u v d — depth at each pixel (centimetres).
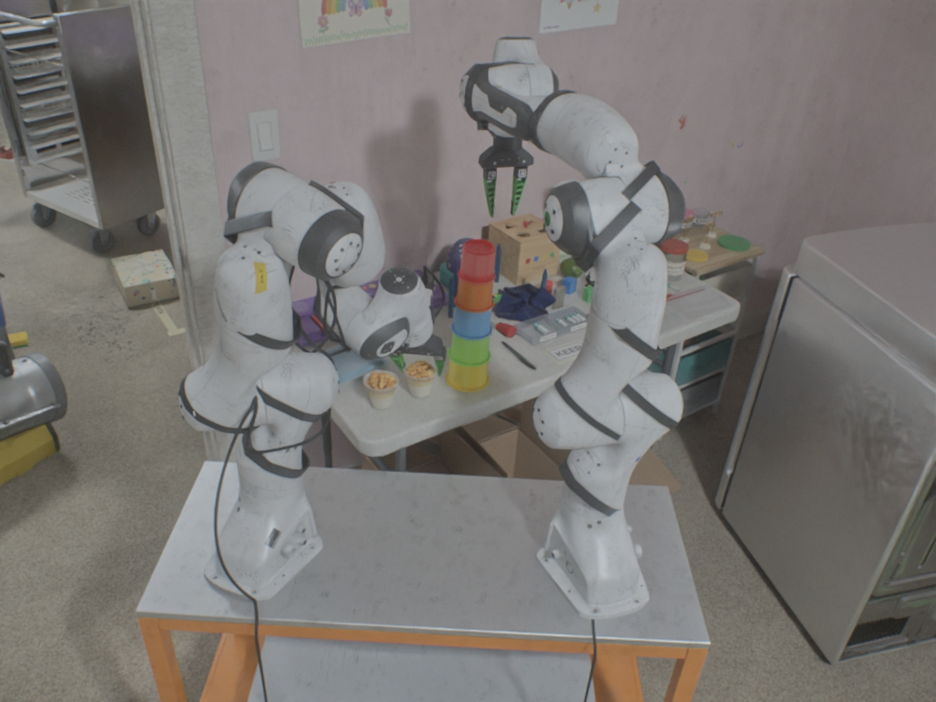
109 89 350.5
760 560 228.7
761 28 258.1
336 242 104.8
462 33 196.3
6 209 424.5
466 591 138.1
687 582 142.1
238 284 106.4
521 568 143.1
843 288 186.7
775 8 257.3
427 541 147.6
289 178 109.5
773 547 221.9
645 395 125.8
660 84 244.1
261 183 108.6
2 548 226.7
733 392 310.1
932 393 162.1
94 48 338.3
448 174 214.7
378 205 206.6
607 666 178.2
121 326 330.4
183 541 144.8
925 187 300.2
